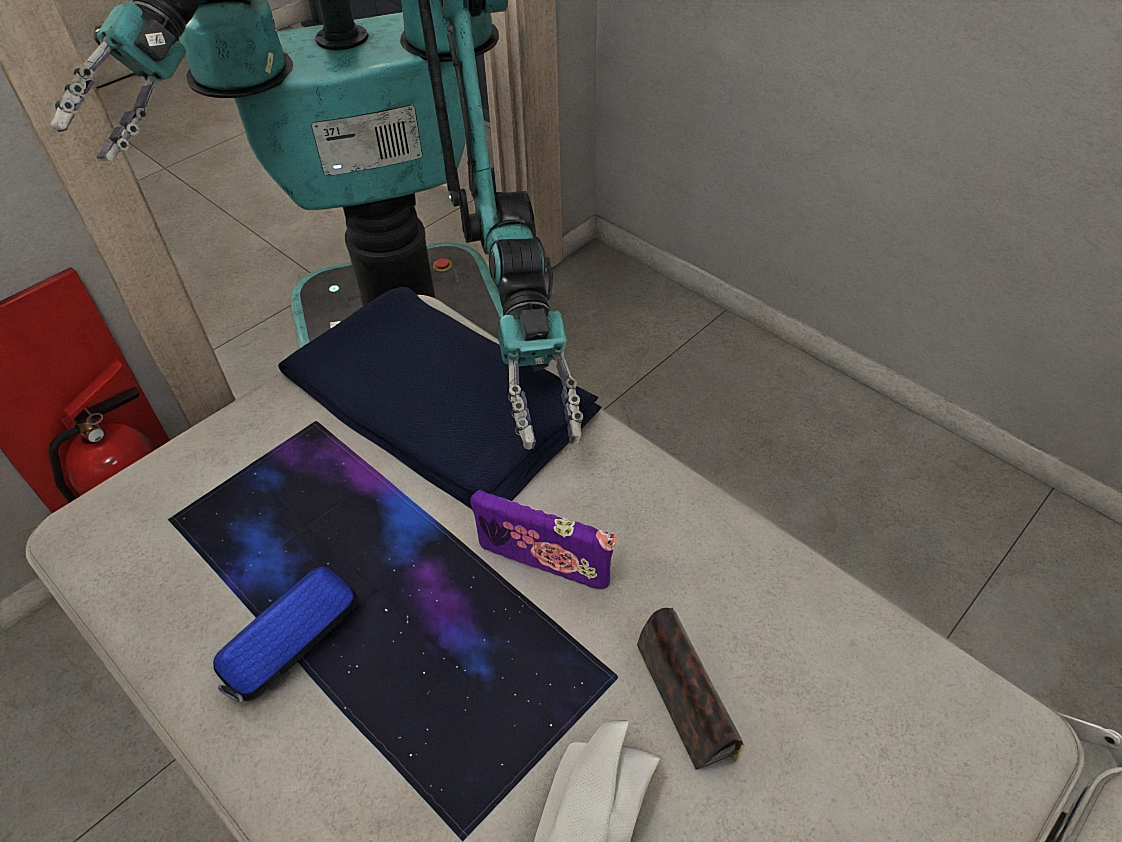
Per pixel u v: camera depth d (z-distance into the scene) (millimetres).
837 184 1872
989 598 1732
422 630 1007
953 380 1949
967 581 1759
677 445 2013
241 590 1046
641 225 2390
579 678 964
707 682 897
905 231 1820
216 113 3081
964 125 1607
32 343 1433
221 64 1336
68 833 1459
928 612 1713
